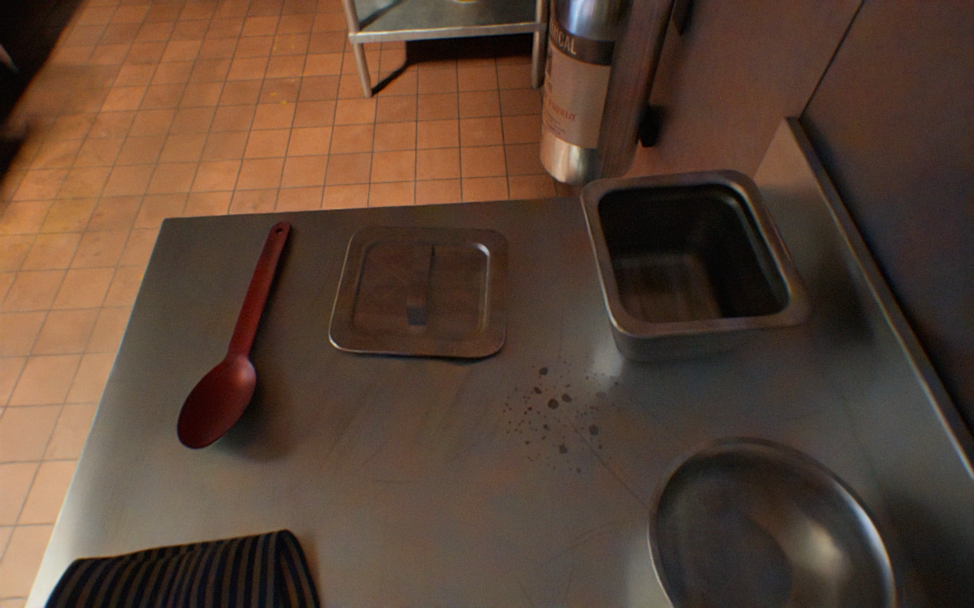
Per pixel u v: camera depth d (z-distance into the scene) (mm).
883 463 479
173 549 488
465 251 652
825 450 507
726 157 780
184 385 576
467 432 533
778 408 531
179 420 536
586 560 468
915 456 444
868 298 486
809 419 524
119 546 493
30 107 2321
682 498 475
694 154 889
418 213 689
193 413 547
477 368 569
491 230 657
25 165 2128
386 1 2131
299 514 500
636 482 500
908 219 464
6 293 1798
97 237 1910
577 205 683
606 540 475
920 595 444
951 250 424
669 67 979
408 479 512
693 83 880
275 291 635
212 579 462
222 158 2097
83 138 2199
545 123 1043
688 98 903
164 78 2389
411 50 2412
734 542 469
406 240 657
